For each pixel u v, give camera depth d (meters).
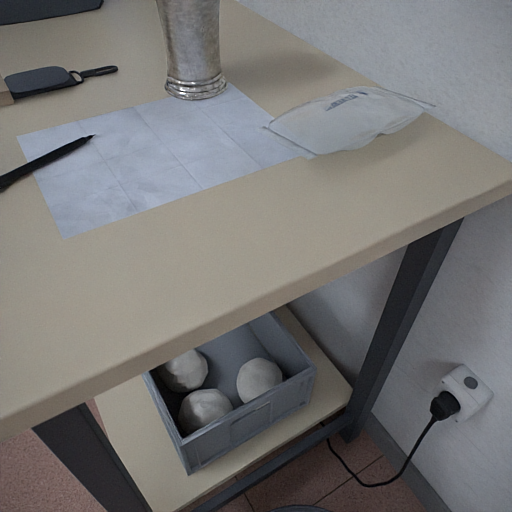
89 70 0.642
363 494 1.030
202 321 0.350
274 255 0.402
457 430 0.816
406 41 0.592
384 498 1.025
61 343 0.334
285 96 0.616
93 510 0.996
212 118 0.569
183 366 0.944
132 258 0.396
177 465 0.897
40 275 0.380
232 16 0.834
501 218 0.568
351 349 1.057
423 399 0.874
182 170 0.489
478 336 0.681
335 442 1.112
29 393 0.306
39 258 0.394
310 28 0.750
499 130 0.525
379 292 0.867
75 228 0.421
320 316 1.136
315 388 1.020
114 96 0.606
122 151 0.513
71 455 0.429
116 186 0.467
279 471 1.062
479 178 0.491
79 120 0.559
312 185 0.476
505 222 0.565
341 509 1.008
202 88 0.599
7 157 0.501
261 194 0.463
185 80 0.590
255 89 0.629
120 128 0.548
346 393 1.013
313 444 0.956
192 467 0.876
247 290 0.373
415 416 0.923
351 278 0.937
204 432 0.776
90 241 0.410
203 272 0.386
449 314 0.718
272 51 0.723
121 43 0.734
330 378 1.038
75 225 0.424
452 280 0.684
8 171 0.482
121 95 0.608
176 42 0.557
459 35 0.524
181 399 0.981
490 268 0.613
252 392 0.916
